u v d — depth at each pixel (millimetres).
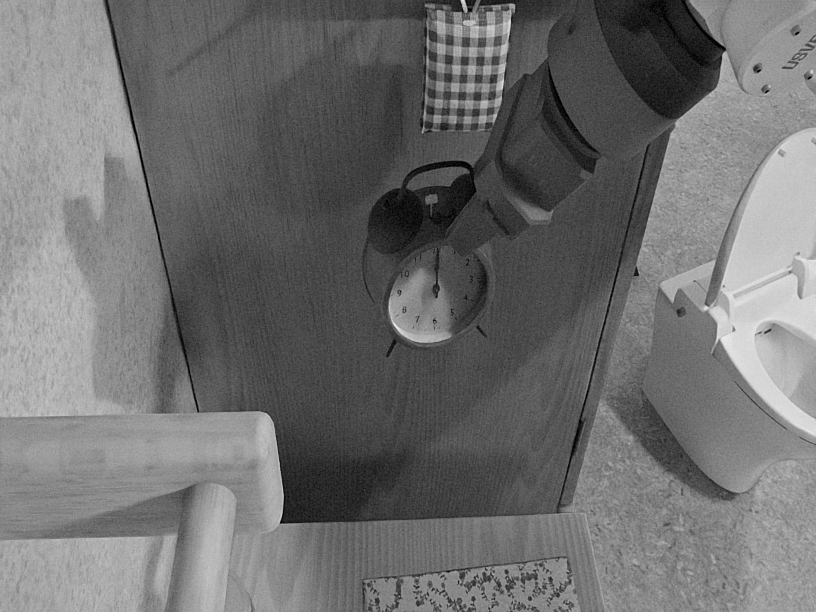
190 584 221
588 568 790
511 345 806
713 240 2419
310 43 586
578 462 945
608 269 747
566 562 791
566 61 423
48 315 461
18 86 422
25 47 431
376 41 588
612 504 1781
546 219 475
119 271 593
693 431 1828
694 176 2642
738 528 1748
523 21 584
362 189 673
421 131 601
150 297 676
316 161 653
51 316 465
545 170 457
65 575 481
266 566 781
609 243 727
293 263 721
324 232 700
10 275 412
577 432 909
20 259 424
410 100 622
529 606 760
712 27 368
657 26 382
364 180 667
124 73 593
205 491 241
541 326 791
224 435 239
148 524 256
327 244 709
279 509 261
